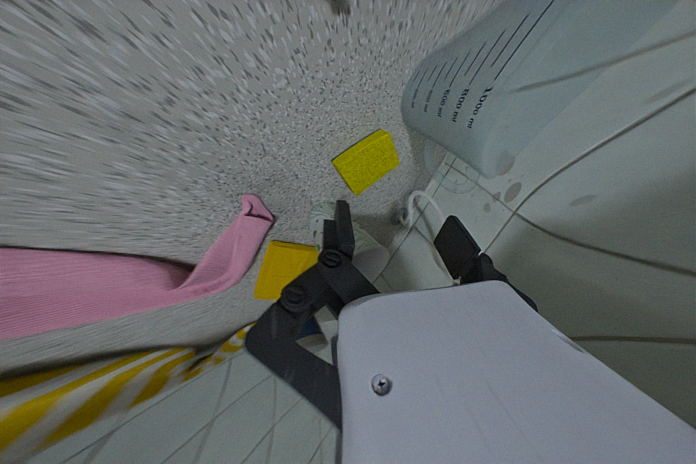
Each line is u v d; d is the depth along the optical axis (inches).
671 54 7.09
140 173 4.85
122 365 8.92
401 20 5.59
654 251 6.76
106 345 8.22
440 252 5.47
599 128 7.39
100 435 21.41
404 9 5.52
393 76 6.39
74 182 4.78
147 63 4.09
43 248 5.45
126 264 5.91
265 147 5.84
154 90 4.23
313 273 2.86
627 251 6.93
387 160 8.91
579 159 7.52
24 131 4.32
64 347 7.58
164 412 22.18
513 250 9.15
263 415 23.29
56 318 6.19
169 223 5.75
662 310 6.80
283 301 2.33
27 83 4.07
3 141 4.37
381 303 2.23
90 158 4.59
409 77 6.75
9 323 5.99
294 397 25.34
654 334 6.92
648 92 7.10
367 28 5.19
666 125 6.85
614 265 7.05
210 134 4.77
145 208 5.32
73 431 10.05
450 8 6.31
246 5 4.15
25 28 3.86
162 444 21.27
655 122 6.93
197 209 5.79
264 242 9.02
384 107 7.36
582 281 7.40
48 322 6.16
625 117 7.19
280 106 5.15
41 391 7.80
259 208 7.45
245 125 4.98
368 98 6.63
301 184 8.18
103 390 9.80
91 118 4.30
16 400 7.59
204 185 5.44
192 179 5.21
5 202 4.84
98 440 21.32
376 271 9.31
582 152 7.49
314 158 7.62
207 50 4.17
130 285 6.05
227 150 5.15
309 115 5.95
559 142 7.85
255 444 22.13
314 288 2.66
